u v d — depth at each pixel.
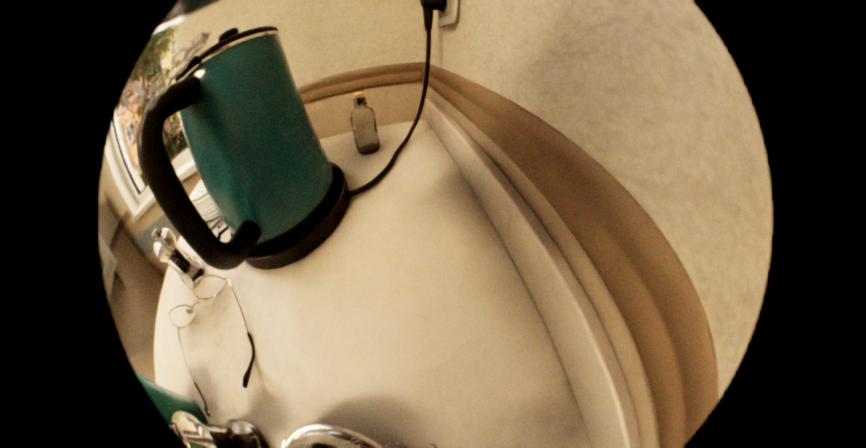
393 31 0.320
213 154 0.093
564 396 0.100
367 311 0.156
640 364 0.059
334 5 0.232
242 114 0.096
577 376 0.098
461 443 0.084
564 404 0.095
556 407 0.095
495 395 0.110
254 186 0.129
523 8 0.092
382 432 0.089
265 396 0.089
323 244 0.201
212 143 0.088
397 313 0.156
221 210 0.126
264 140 0.121
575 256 0.126
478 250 0.198
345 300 0.162
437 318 0.154
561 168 0.117
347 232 0.212
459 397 0.111
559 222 0.139
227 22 0.126
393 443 0.084
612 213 0.084
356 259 0.190
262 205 0.141
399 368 0.126
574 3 0.054
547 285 0.137
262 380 0.098
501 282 0.174
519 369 0.122
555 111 0.114
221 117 0.083
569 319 0.113
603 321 0.098
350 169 0.293
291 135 0.145
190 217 0.065
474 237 0.208
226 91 0.076
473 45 0.182
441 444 0.084
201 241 0.075
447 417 0.100
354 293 0.167
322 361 0.123
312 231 0.184
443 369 0.126
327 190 0.208
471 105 0.222
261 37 0.078
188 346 0.083
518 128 0.151
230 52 0.061
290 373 0.110
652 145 0.055
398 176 0.277
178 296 0.120
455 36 0.213
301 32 0.252
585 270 0.116
